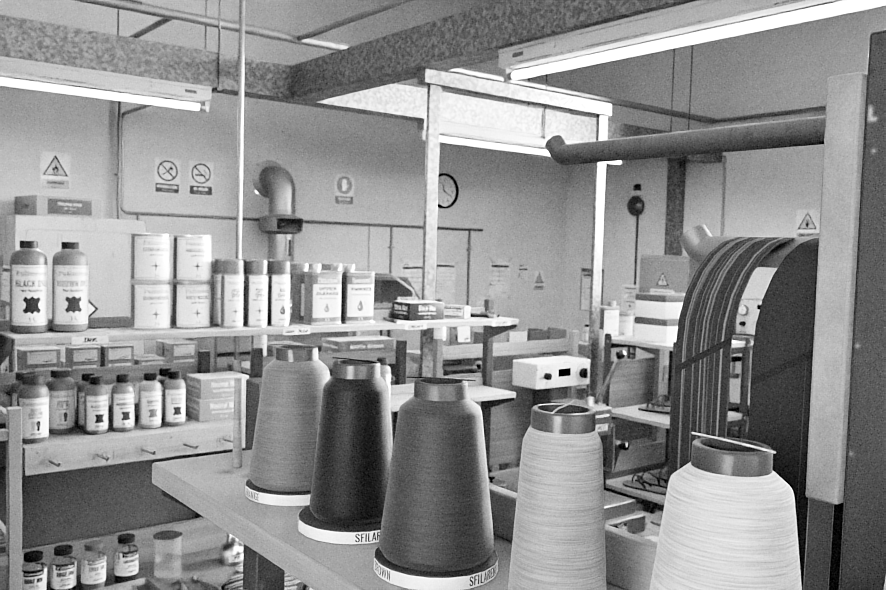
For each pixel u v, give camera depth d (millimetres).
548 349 3625
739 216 5675
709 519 325
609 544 477
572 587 395
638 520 3198
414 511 467
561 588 394
